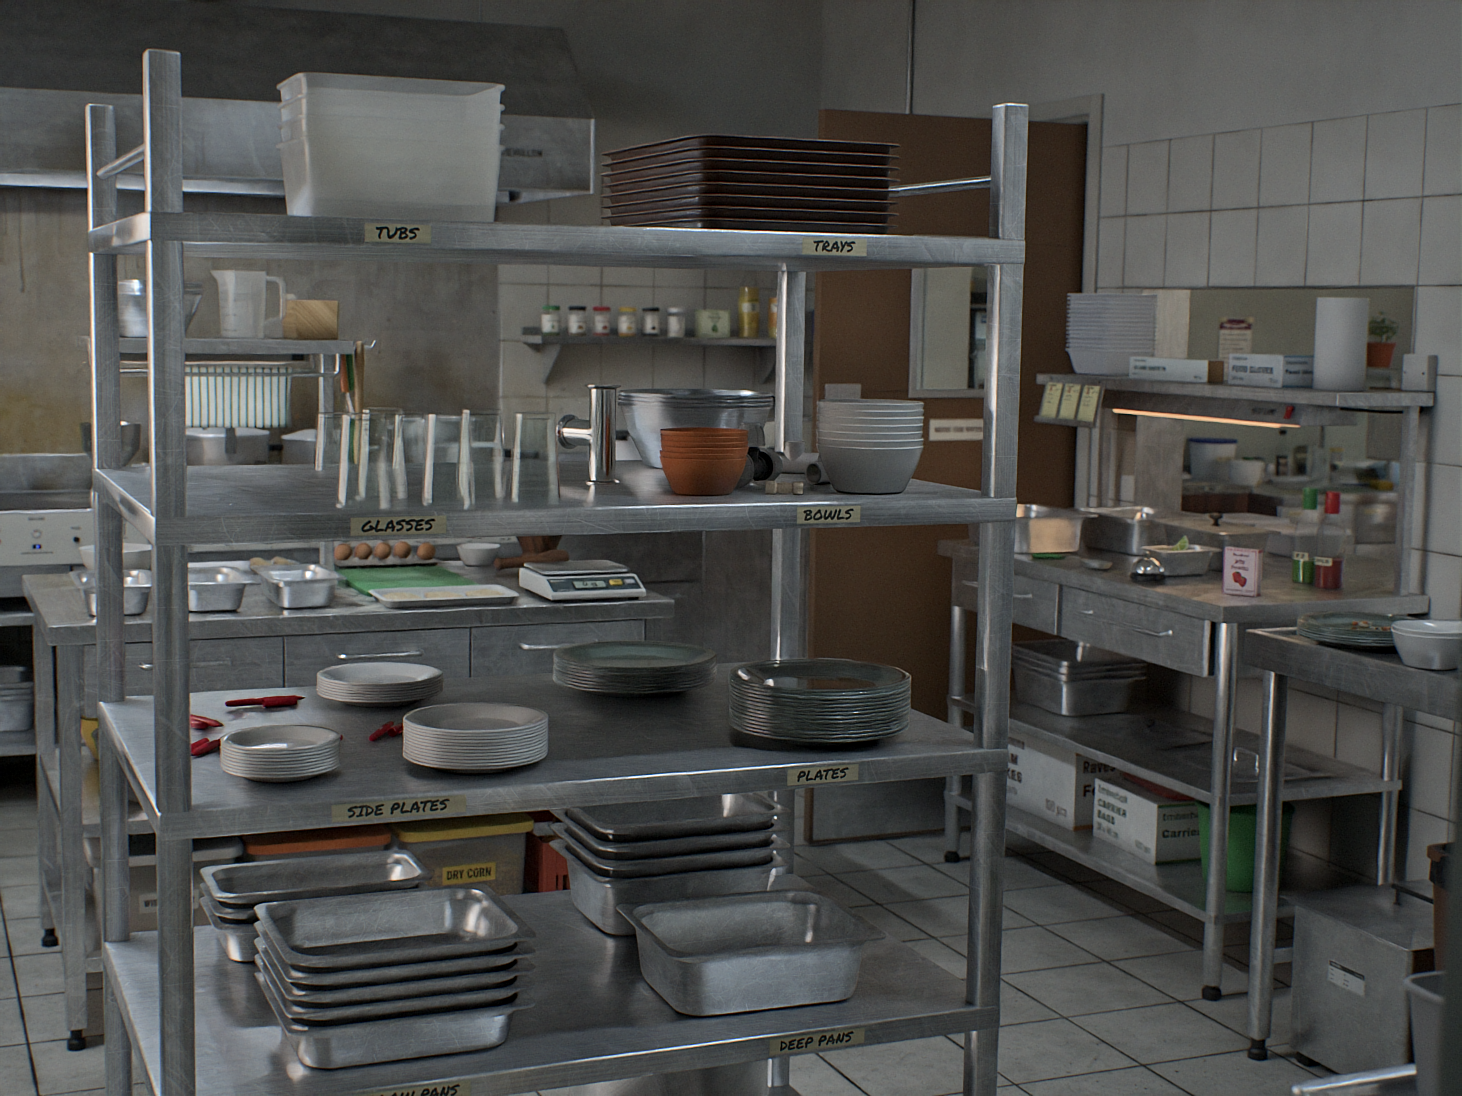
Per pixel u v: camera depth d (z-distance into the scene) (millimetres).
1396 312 8662
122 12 5884
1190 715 5396
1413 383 4611
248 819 2429
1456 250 4514
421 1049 2618
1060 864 5662
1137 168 5649
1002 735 2823
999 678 2811
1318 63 4927
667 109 7305
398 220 2418
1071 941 4966
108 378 2992
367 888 3040
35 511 5934
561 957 3047
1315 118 4944
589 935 3156
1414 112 4625
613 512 2564
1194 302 8263
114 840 3070
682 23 7290
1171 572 4876
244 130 5796
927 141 5683
